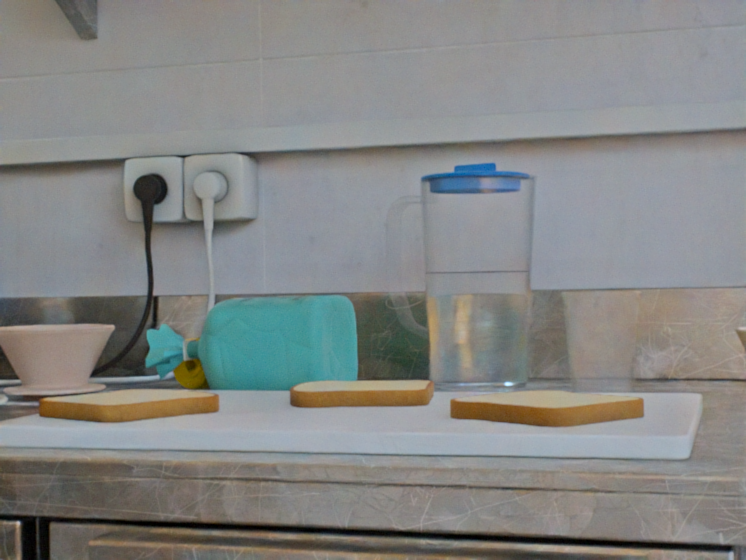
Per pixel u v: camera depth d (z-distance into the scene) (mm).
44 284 1724
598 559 758
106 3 1693
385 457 853
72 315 1646
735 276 1460
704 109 1436
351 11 1593
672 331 1424
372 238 1587
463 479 796
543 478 781
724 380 1406
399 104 1576
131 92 1684
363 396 1034
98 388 1305
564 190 1517
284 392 1182
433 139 1528
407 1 1572
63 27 1713
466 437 851
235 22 1639
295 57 1617
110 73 1693
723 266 1464
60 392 1275
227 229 1645
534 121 1492
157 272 1674
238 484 841
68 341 1274
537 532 783
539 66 1525
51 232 1720
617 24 1497
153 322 1612
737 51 1458
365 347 1530
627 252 1496
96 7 1689
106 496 870
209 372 1269
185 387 1397
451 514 799
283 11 1620
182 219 1616
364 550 795
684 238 1476
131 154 1646
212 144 1613
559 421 873
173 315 1604
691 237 1474
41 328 1370
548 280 1523
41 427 934
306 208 1613
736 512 748
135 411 960
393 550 793
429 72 1564
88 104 1702
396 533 825
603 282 1504
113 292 1693
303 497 828
